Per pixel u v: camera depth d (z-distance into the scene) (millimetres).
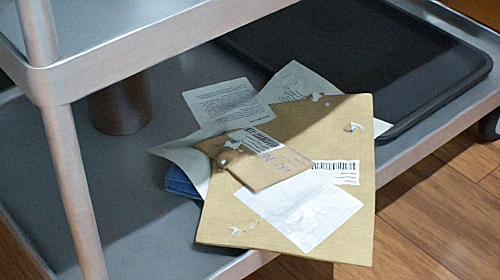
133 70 569
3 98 1085
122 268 842
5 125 1051
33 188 948
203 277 831
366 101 1018
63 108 545
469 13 1520
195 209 916
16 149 1009
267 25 1234
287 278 1016
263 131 1020
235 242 838
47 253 860
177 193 936
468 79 1081
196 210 914
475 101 1079
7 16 615
